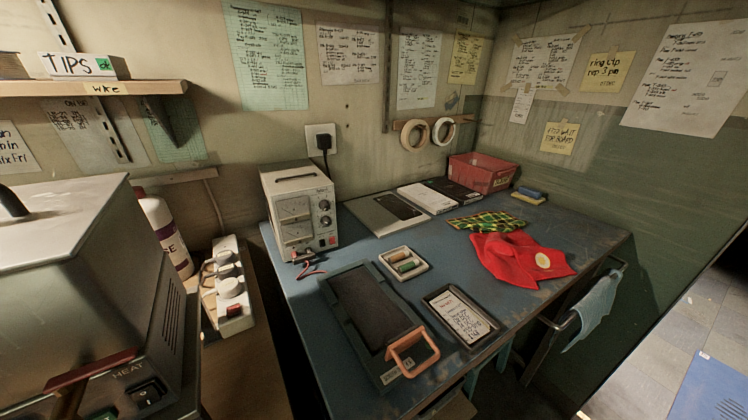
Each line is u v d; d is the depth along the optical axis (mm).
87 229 171
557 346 925
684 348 1212
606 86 638
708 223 553
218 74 498
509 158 904
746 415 970
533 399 1007
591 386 856
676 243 602
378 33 630
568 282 493
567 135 735
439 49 745
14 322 149
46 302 153
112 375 194
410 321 394
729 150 507
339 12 565
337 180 751
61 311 159
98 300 170
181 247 512
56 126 414
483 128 963
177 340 271
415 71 733
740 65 473
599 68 641
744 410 984
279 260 534
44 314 155
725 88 493
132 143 472
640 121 602
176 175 521
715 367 1130
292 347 893
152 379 211
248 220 657
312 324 399
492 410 971
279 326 878
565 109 725
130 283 208
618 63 610
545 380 1002
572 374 902
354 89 659
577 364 878
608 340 777
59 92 294
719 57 490
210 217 604
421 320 391
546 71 740
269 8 496
